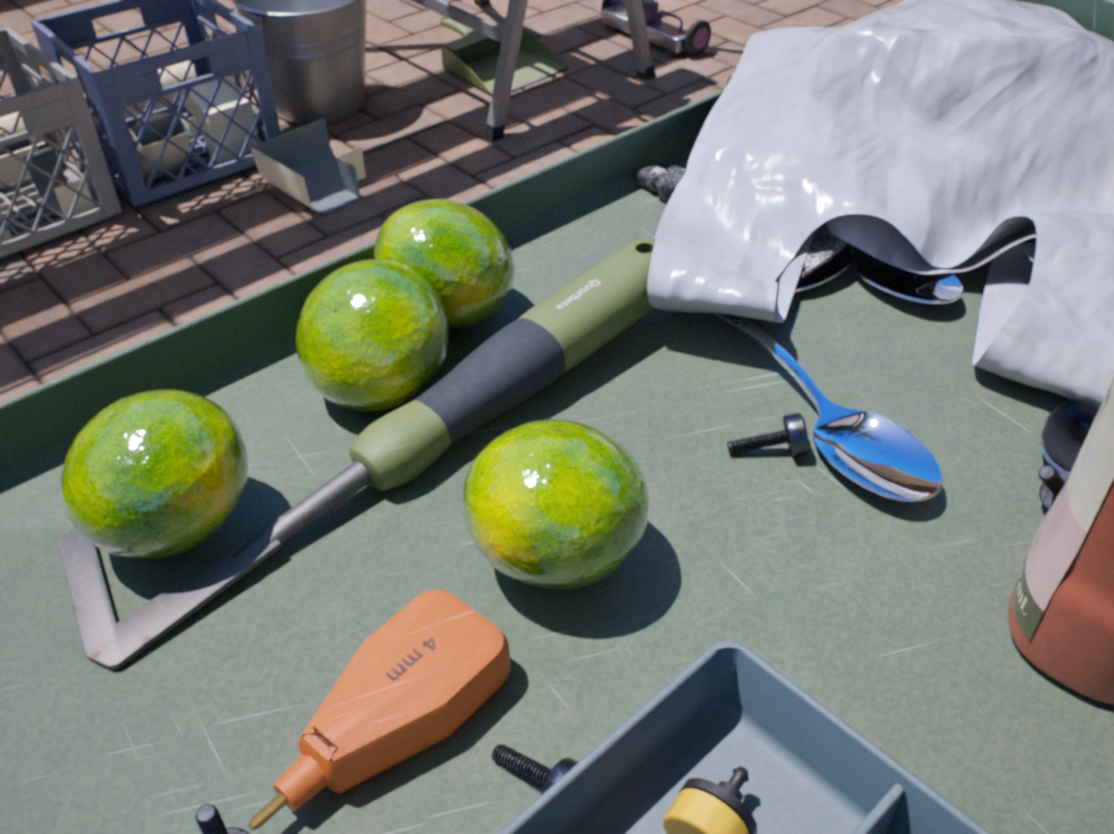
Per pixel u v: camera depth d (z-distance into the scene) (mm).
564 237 558
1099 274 473
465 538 399
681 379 469
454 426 421
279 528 389
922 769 326
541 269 535
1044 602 335
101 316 1796
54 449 435
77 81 1850
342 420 450
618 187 594
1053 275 476
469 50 2559
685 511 409
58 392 425
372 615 372
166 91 1966
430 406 421
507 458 351
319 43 2184
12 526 405
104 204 1997
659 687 349
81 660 359
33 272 1897
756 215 532
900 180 527
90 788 323
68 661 359
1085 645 330
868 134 548
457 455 433
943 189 534
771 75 585
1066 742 333
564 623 369
